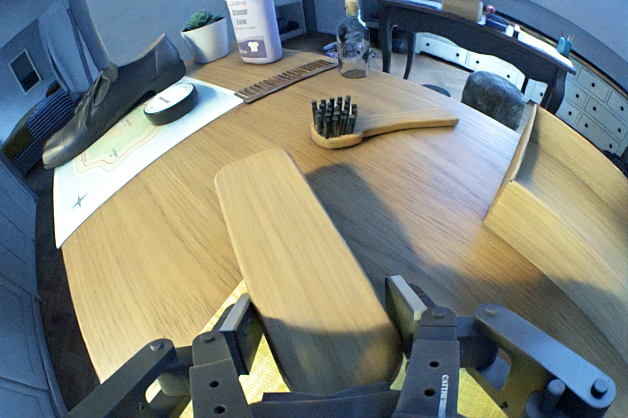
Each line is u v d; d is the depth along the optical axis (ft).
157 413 0.209
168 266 0.552
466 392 0.324
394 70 7.048
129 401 0.166
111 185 0.760
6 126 9.157
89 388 2.750
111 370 0.414
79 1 0.985
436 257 0.485
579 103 4.072
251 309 0.360
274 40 1.062
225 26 1.221
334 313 0.327
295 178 0.473
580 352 0.280
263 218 0.429
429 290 0.450
